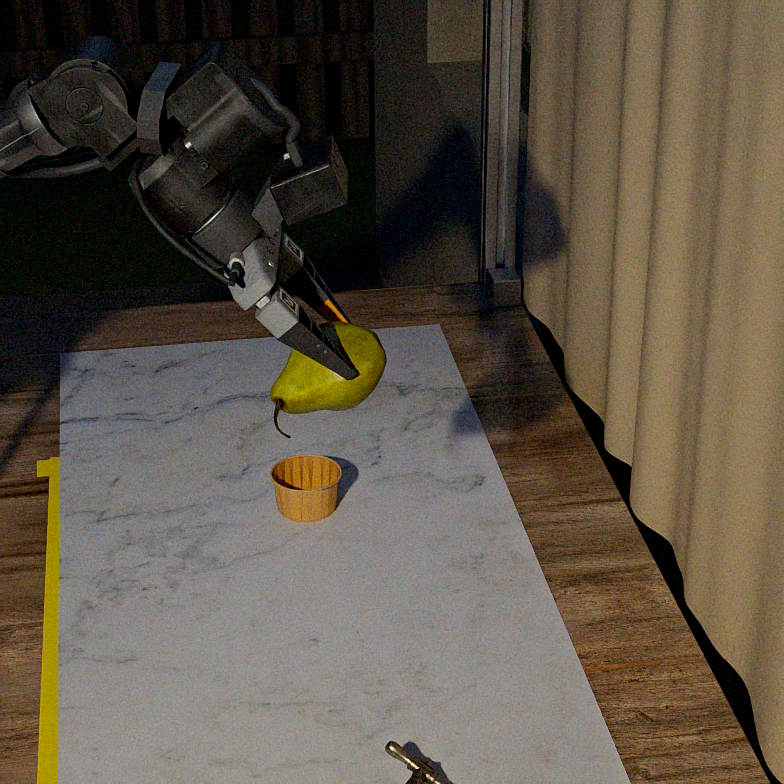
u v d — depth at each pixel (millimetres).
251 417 1963
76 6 4371
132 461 1881
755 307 1422
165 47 4425
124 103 1188
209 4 4422
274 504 1804
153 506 1802
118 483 1842
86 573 1697
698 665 1569
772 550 1431
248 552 1727
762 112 1366
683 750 1468
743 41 1390
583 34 1843
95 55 1193
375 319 2179
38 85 1203
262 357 2089
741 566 1519
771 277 1391
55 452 1901
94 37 1225
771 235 1381
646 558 1717
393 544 1738
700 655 1581
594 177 1864
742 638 1539
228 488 1832
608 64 1788
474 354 2096
